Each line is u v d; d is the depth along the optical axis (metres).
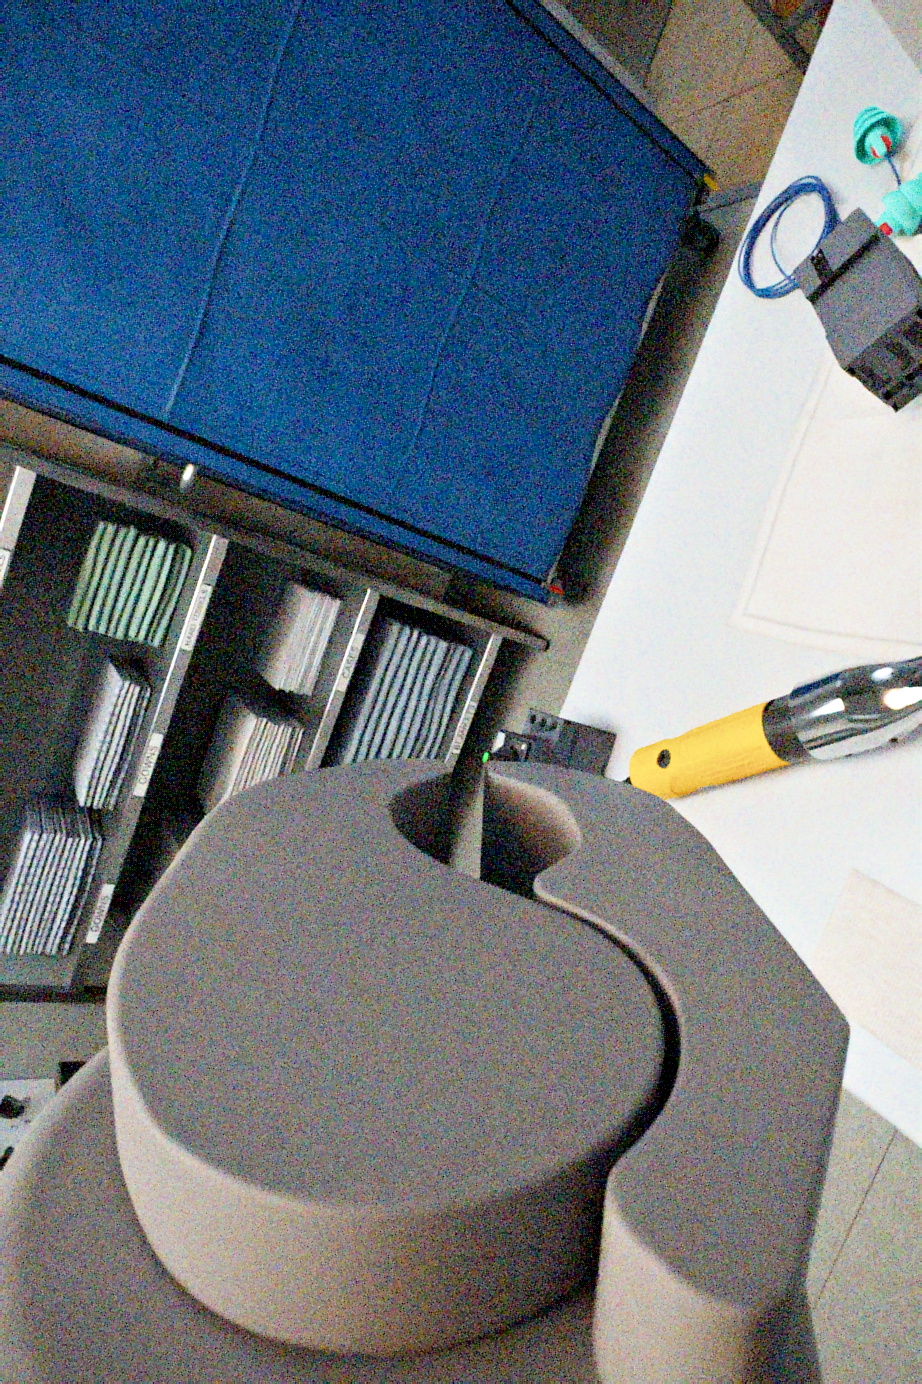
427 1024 0.062
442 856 0.139
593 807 0.111
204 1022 0.061
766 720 0.468
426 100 1.432
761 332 0.608
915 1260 1.129
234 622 2.141
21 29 1.130
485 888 0.085
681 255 2.077
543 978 0.069
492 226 1.569
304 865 0.088
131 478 1.915
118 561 1.655
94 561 1.633
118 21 1.188
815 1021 0.064
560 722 0.602
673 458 0.655
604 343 1.753
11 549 1.450
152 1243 0.054
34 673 1.928
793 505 0.547
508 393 1.698
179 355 1.339
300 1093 0.054
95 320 1.266
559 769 0.149
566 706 0.689
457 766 2.351
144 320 1.296
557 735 0.601
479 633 2.089
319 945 0.072
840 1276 1.202
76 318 1.254
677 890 0.086
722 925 0.079
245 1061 0.057
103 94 1.193
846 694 0.425
